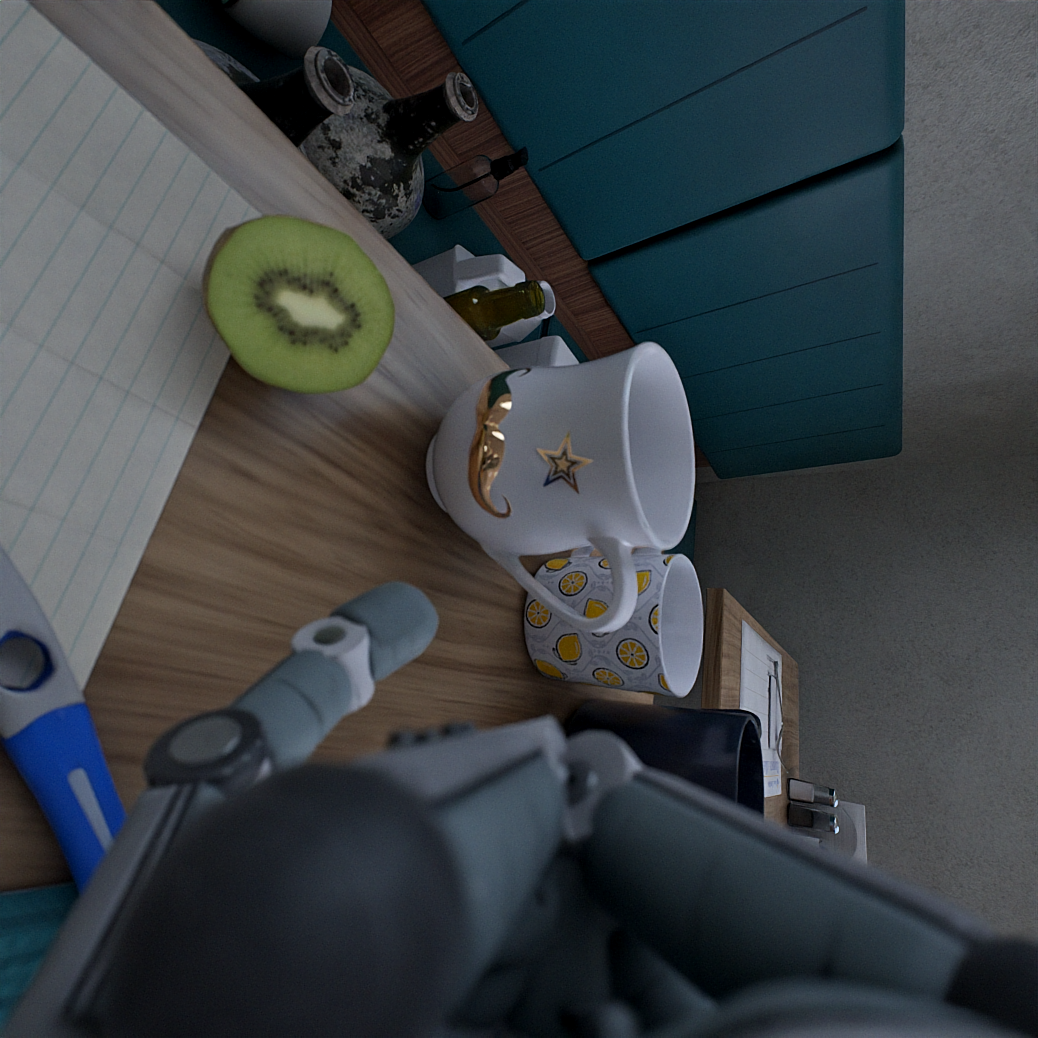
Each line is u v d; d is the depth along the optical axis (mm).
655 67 662
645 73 669
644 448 271
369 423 241
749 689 838
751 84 668
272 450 202
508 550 250
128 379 163
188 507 176
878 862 1292
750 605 1648
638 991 72
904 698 1377
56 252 151
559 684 365
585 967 72
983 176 786
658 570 301
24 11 148
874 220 816
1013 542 1376
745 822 61
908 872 1260
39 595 144
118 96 165
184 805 81
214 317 161
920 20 635
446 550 278
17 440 142
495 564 312
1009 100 695
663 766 315
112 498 158
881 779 1344
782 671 1098
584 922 72
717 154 750
